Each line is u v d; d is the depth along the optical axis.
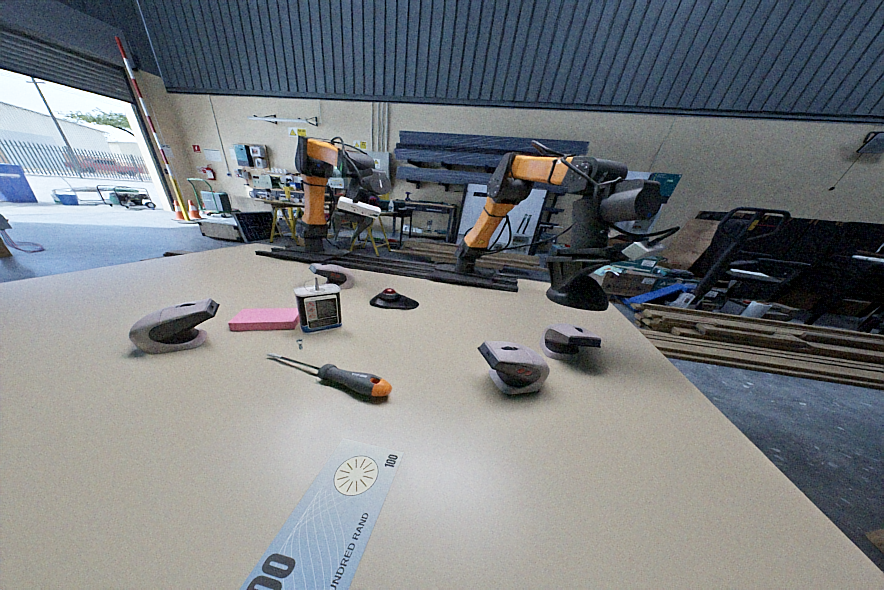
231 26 4.745
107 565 0.186
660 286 2.564
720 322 2.027
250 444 0.281
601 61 4.050
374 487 0.250
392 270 0.894
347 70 4.732
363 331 0.525
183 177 6.168
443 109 4.737
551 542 0.222
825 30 3.516
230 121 5.563
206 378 0.366
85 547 0.194
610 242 2.968
